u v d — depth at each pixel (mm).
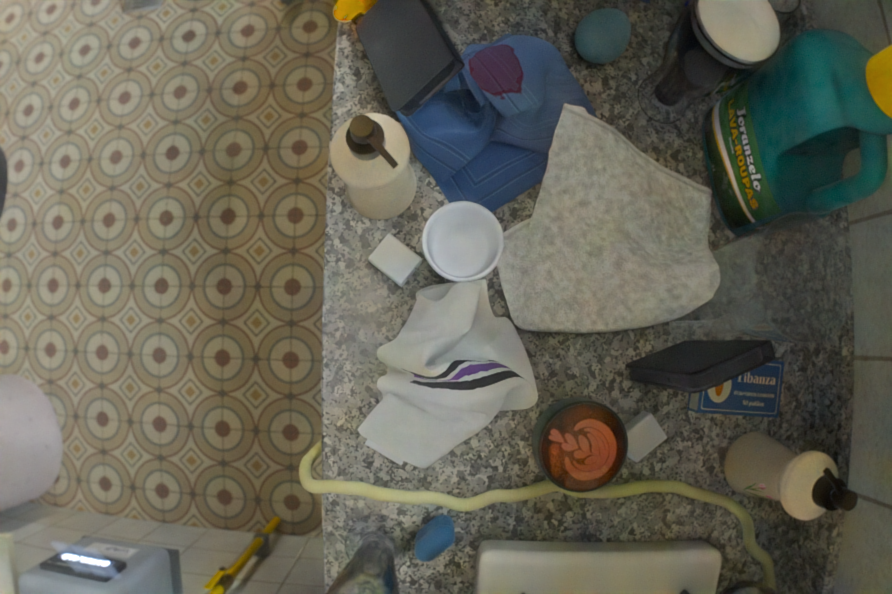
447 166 529
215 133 1454
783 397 548
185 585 1023
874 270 455
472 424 509
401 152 431
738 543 537
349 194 518
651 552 481
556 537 536
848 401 479
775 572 535
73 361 1408
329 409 542
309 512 1392
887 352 434
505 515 537
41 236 1430
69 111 1455
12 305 1415
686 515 539
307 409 1410
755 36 373
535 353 548
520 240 540
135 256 1429
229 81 1465
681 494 530
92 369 1407
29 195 1437
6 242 1427
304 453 1402
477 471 540
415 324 519
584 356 548
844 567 459
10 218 1432
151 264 1429
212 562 1161
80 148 1448
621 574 471
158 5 1481
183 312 1421
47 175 1442
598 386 547
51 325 1413
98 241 1431
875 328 453
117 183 1442
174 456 1396
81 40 1471
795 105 388
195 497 1390
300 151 1453
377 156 415
